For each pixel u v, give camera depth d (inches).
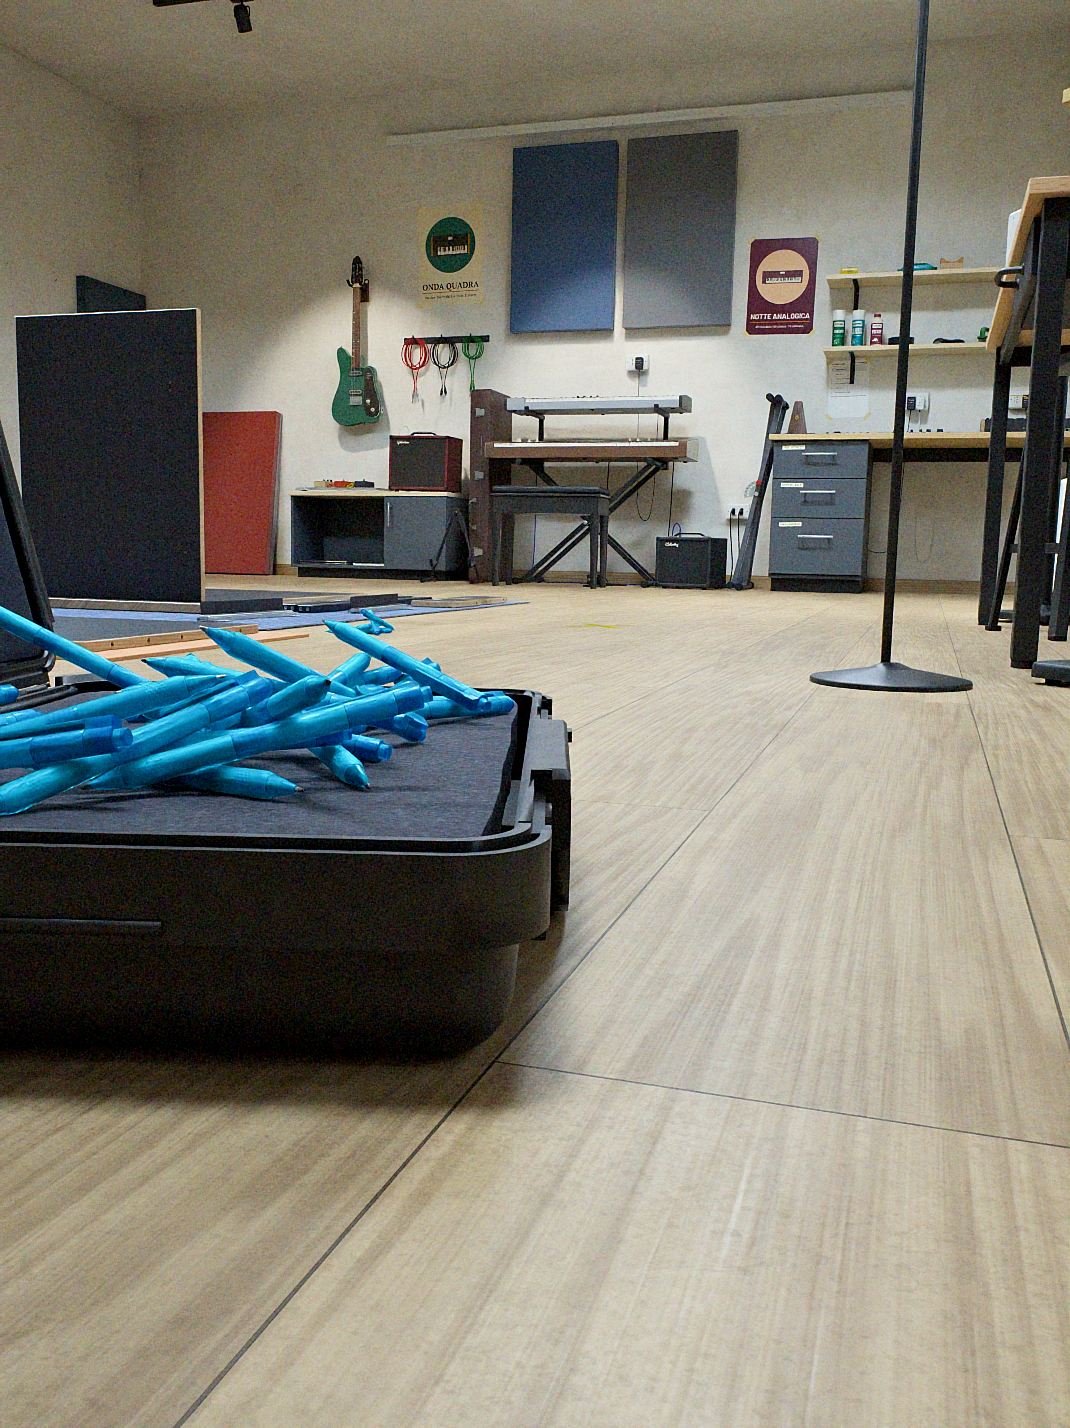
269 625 105.10
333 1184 13.26
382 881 15.18
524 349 280.43
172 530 123.16
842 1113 15.20
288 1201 12.90
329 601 135.47
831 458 239.69
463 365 285.23
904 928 22.89
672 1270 11.79
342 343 293.58
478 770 21.75
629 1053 16.90
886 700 59.87
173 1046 16.50
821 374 261.71
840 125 254.59
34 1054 16.47
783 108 255.29
